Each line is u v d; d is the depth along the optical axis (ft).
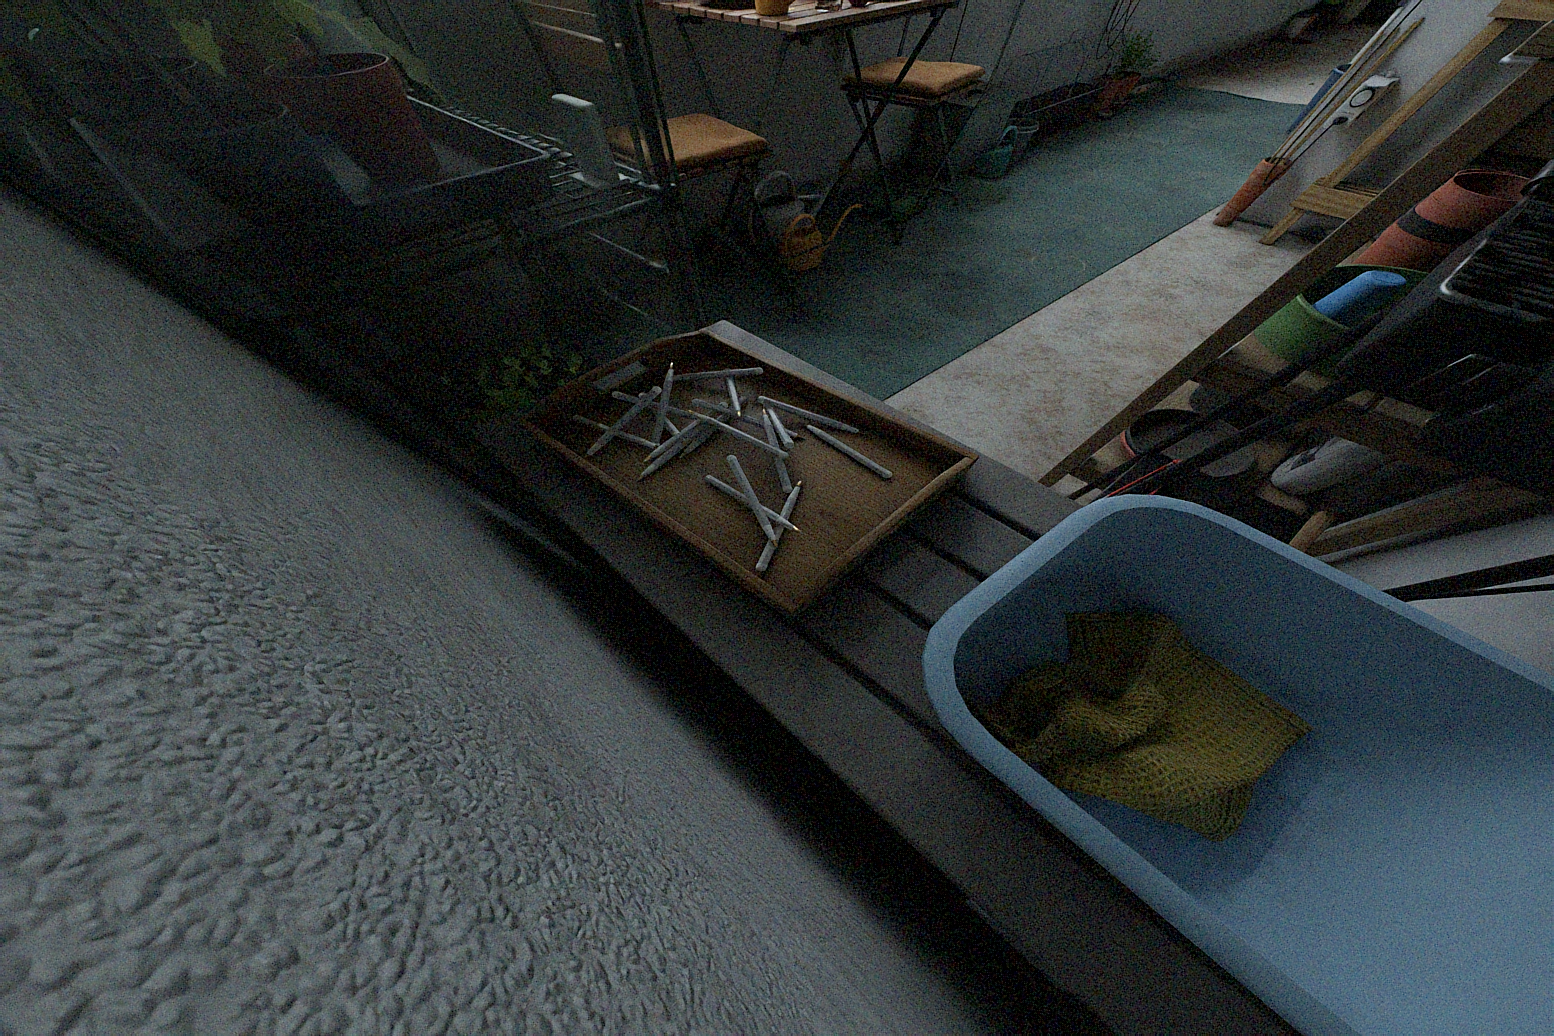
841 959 0.747
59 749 0.234
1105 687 1.103
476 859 0.371
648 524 1.521
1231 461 3.048
